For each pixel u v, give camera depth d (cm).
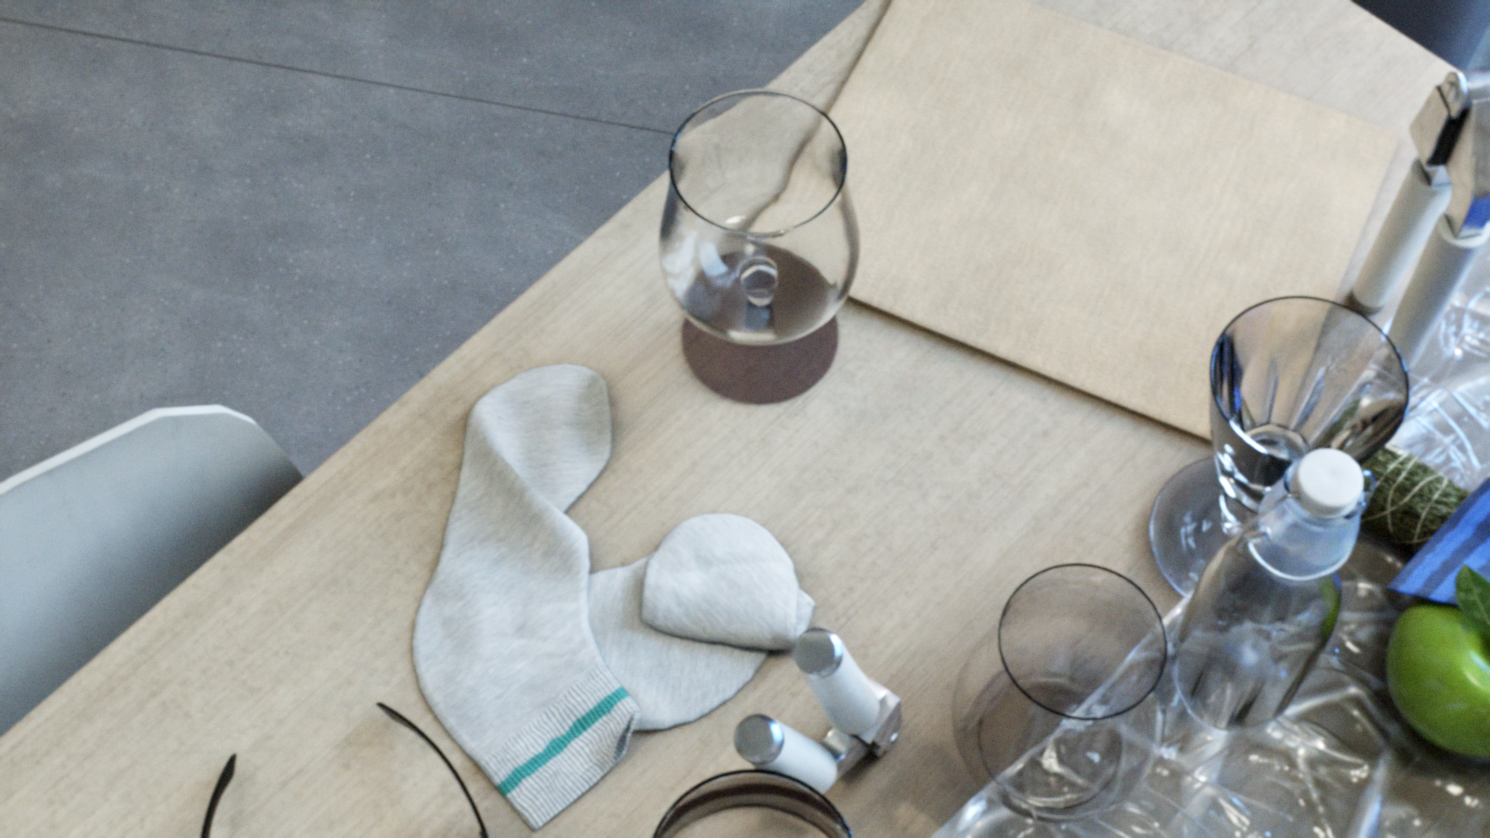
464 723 95.6
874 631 97.7
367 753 95.4
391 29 213.2
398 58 211.4
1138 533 99.8
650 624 97.2
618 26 212.7
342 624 98.5
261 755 95.4
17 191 204.5
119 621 104.8
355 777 94.8
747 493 101.4
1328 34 114.1
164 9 215.2
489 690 96.1
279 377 193.5
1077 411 103.1
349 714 96.3
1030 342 104.6
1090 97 111.9
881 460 102.1
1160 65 112.9
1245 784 93.6
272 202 203.1
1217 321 105.0
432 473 102.3
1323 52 113.6
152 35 213.6
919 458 102.1
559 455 101.9
